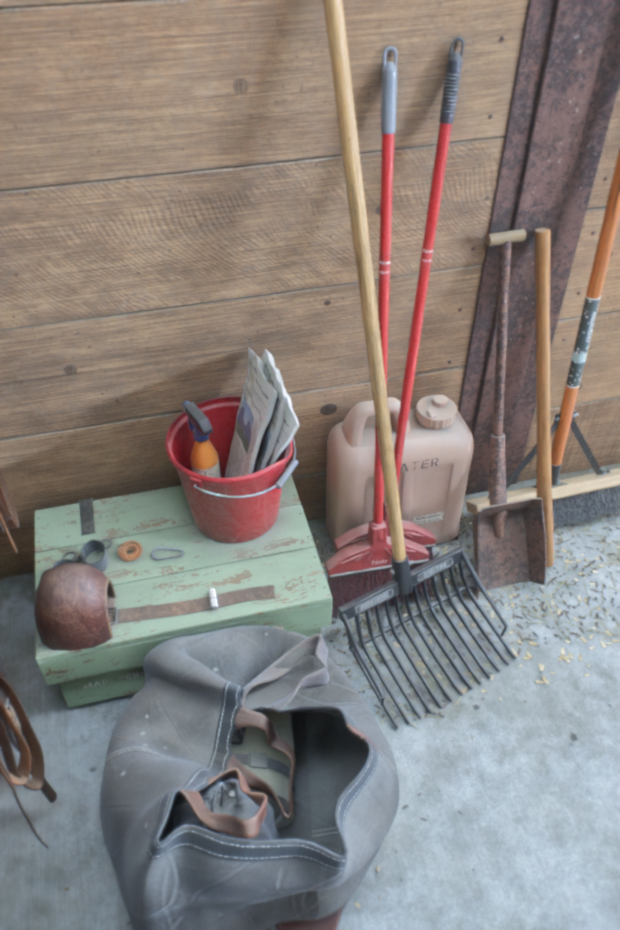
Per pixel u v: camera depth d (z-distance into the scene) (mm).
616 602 2050
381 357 1623
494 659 1932
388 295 1644
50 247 1533
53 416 1800
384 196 1545
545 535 1998
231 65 1393
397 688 1877
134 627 1696
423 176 1620
